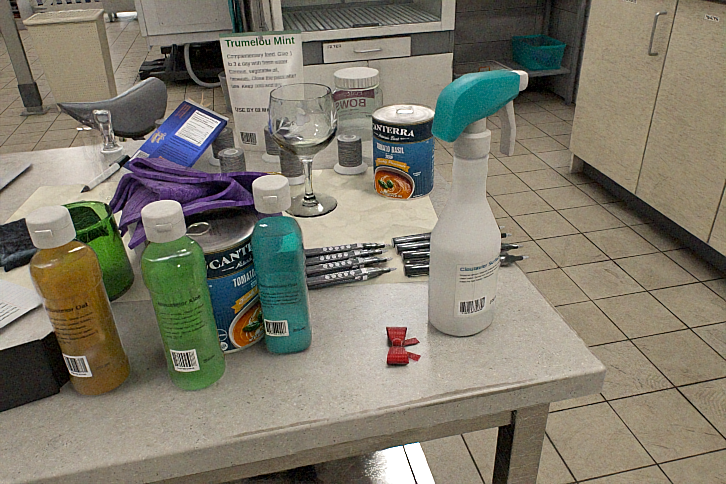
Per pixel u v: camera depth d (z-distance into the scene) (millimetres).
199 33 4271
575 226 2348
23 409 493
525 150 3072
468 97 449
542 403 515
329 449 539
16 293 644
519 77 471
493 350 536
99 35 3835
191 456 456
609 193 2595
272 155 951
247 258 516
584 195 2587
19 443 461
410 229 739
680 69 1989
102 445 457
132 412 486
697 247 2133
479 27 3805
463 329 547
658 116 2126
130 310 611
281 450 474
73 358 480
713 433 1430
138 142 1057
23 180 923
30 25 3677
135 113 2119
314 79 3061
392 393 494
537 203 2536
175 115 919
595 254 2160
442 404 488
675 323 1799
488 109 466
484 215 505
